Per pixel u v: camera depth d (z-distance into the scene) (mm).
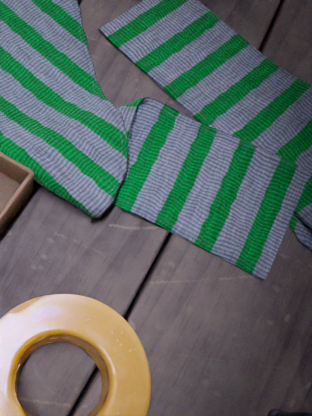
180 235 340
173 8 401
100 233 345
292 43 391
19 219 351
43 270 339
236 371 311
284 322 319
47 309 303
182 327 322
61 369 317
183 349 317
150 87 381
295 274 329
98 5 409
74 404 312
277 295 325
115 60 391
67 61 388
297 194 336
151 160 357
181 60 384
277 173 343
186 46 388
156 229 344
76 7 404
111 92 381
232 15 402
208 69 380
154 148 360
